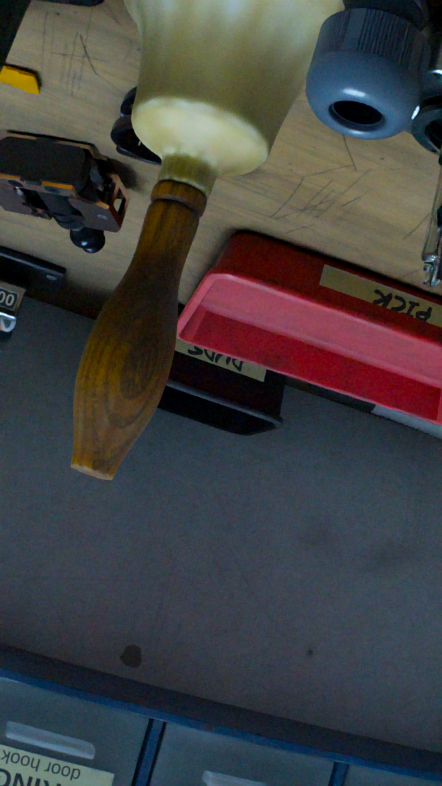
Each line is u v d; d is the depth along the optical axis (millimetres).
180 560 762
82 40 365
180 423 776
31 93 419
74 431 284
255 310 619
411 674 799
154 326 283
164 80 289
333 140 391
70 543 742
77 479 749
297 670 774
